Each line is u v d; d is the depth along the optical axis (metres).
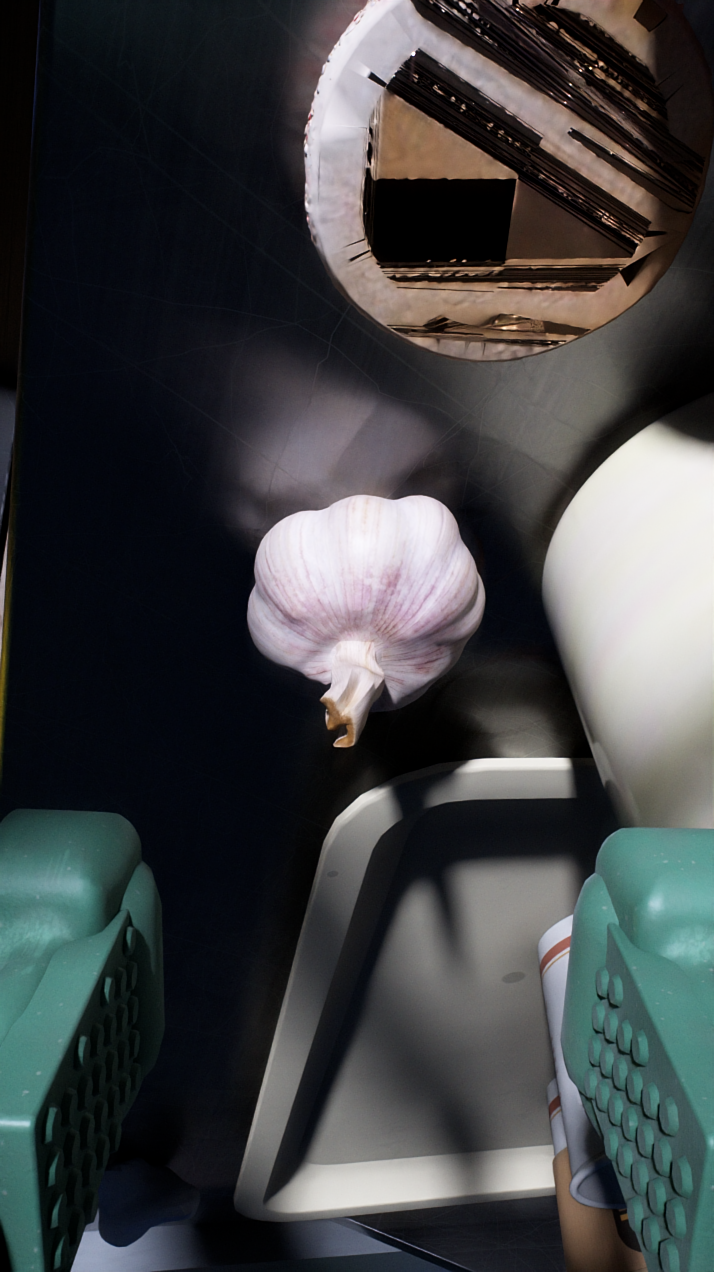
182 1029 0.454
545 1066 0.532
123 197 0.198
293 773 0.334
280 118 0.192
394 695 0.250
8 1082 0.083
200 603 0.276
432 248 0.197
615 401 0.247
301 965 0.380
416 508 0.239
